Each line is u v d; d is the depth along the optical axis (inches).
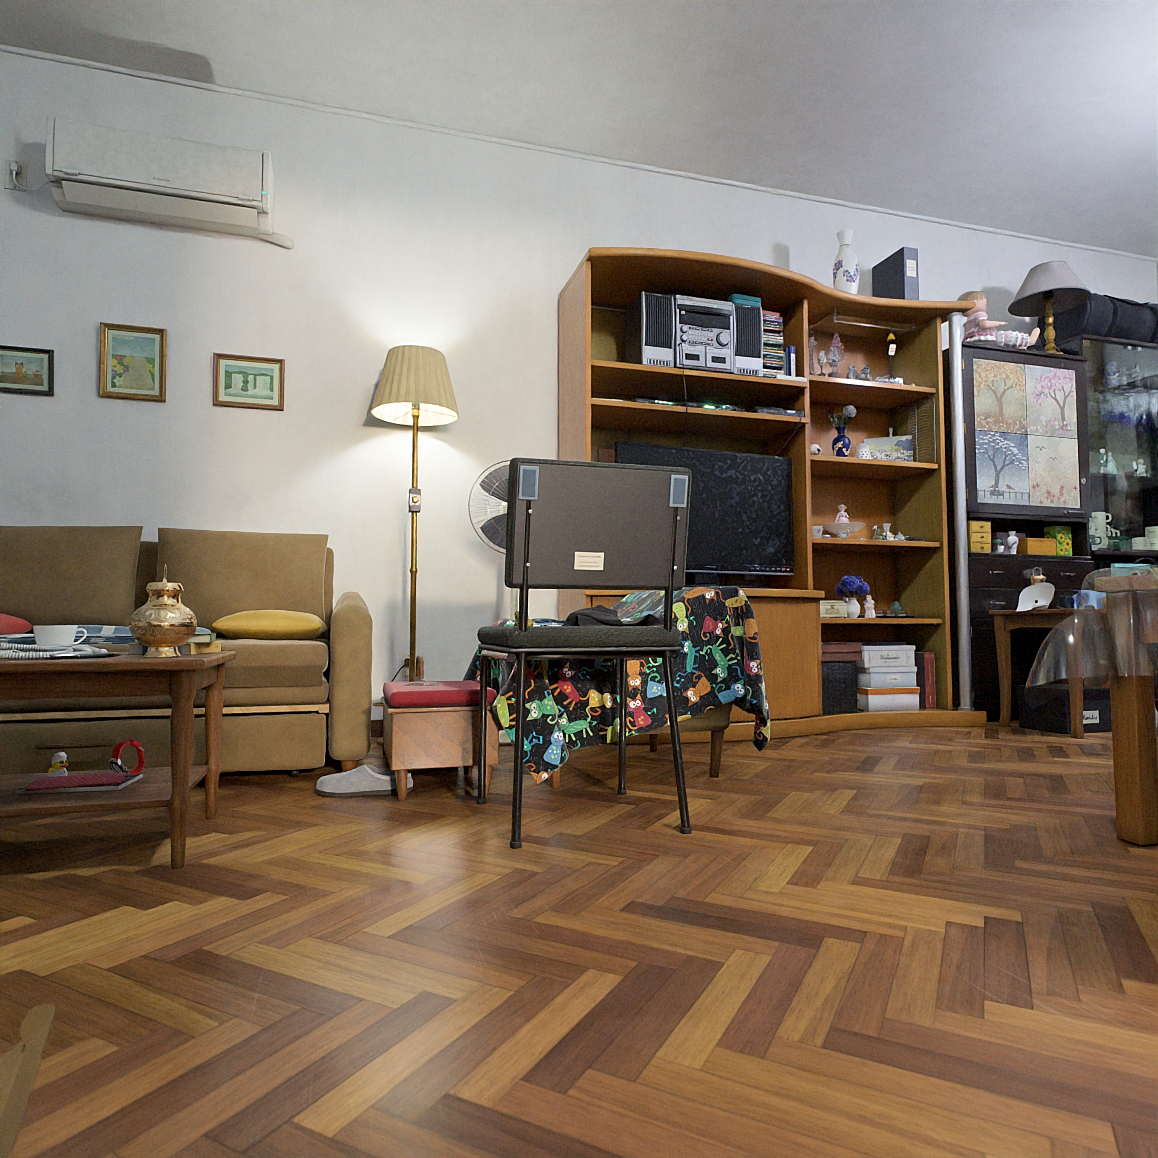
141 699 88.10
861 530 160.60
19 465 118.76
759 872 59.74
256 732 91.29
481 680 82.48
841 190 160.96
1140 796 66.97
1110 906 52.74
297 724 92.72
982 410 153.73
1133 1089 32.04
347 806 81.30
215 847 66.43
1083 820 75.83
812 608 137.00
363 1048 34.99
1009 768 103.09
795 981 41.55
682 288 139.81
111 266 124.06
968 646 146.75
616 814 77.89
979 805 81.99
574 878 58.29
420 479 136.27
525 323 143.56
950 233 173.63
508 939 47.03
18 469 118.69
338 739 94.51
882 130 141.50
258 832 71.19
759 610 130.81
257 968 43.11
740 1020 37.46
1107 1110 30.65
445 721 84.40
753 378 137.94
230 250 129.39
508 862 62.20
